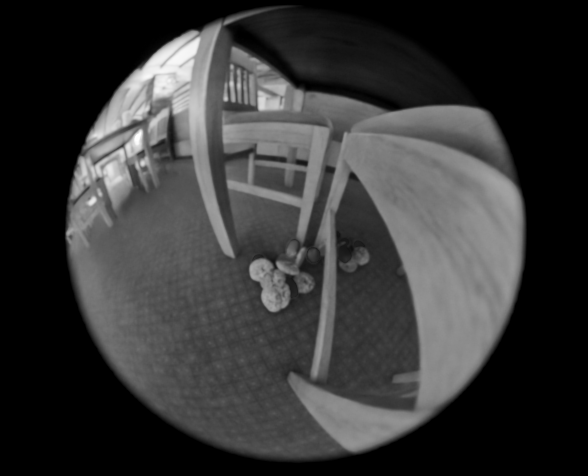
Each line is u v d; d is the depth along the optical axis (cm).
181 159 168.9
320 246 45.5
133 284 24.3
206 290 33.9
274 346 26.3
